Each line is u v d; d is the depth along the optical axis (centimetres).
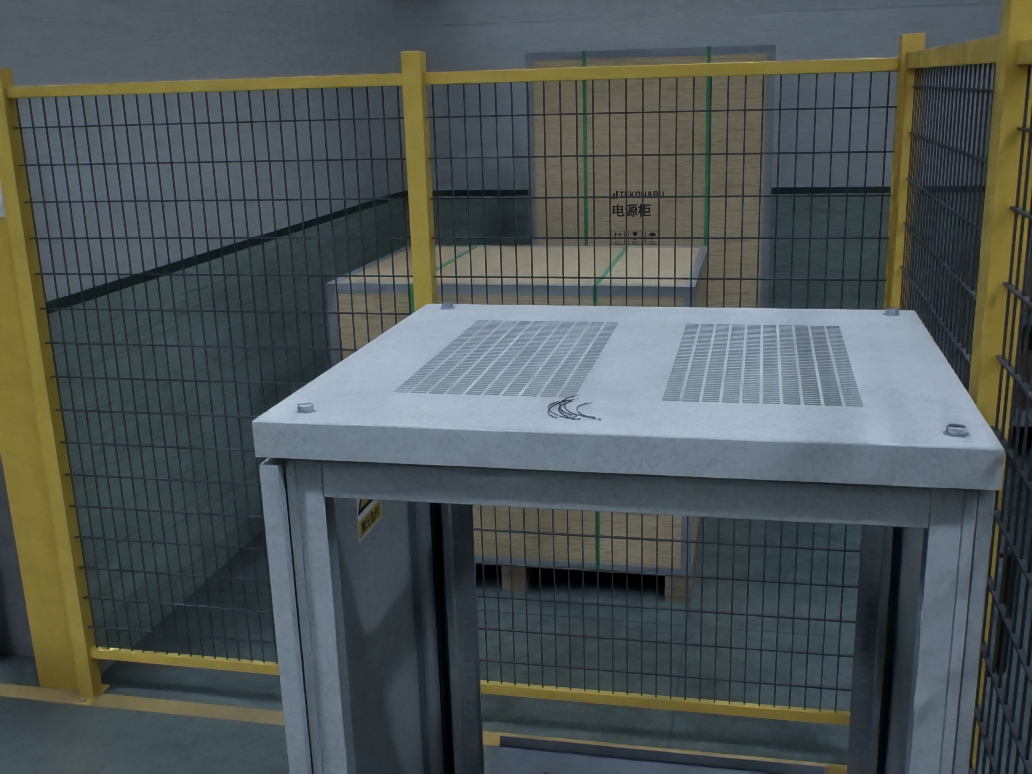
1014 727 133.4
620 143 496.8
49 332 313.1
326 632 115.8
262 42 458.9
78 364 340.9
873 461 97.2
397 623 155.8
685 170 494.1
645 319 149.7
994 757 144.3
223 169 429.1
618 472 102.4
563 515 397.3
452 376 123.1
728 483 102.1
